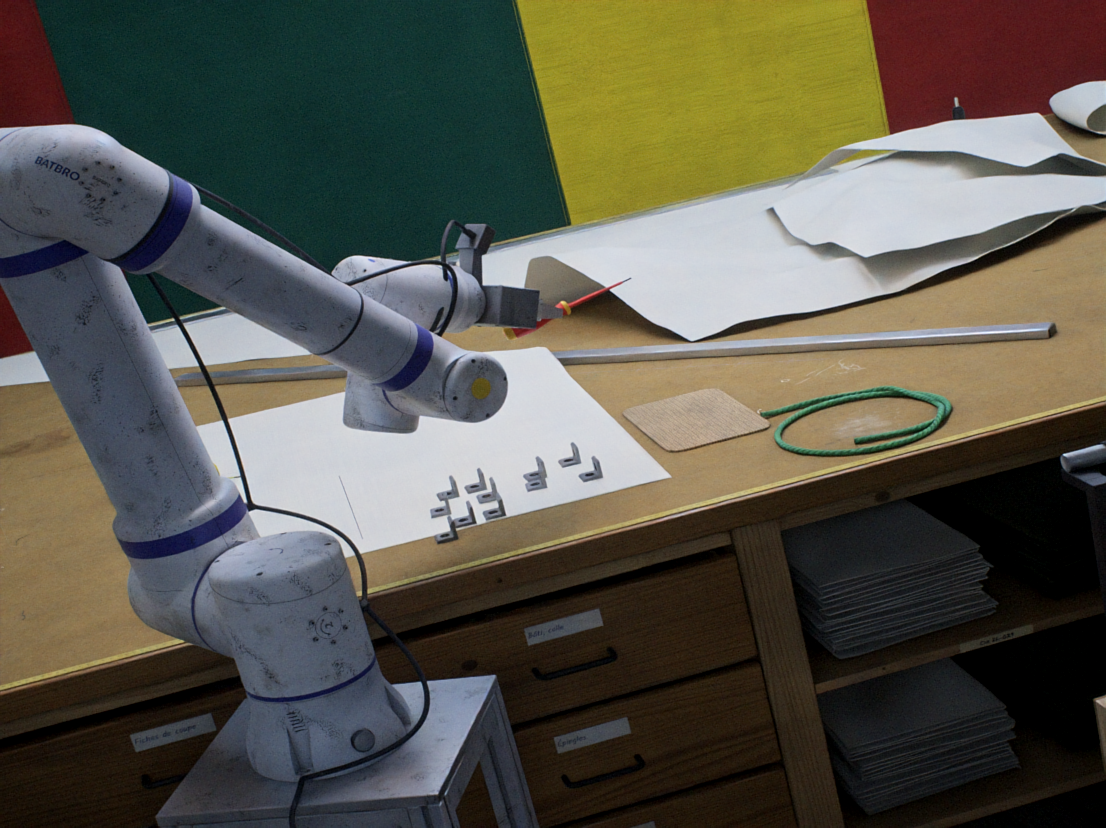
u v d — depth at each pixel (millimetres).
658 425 2984
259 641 2154
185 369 4044
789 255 3856
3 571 2917
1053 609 2862
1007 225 3779
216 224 2087
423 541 2677
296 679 2166
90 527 3054
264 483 3101
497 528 2670
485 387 2334
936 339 3132
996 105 6063
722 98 5828
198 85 5449
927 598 2866
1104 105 4982
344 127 5587
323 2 5470
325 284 2187
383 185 5666
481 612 3069
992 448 2665
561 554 2553
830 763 2811
